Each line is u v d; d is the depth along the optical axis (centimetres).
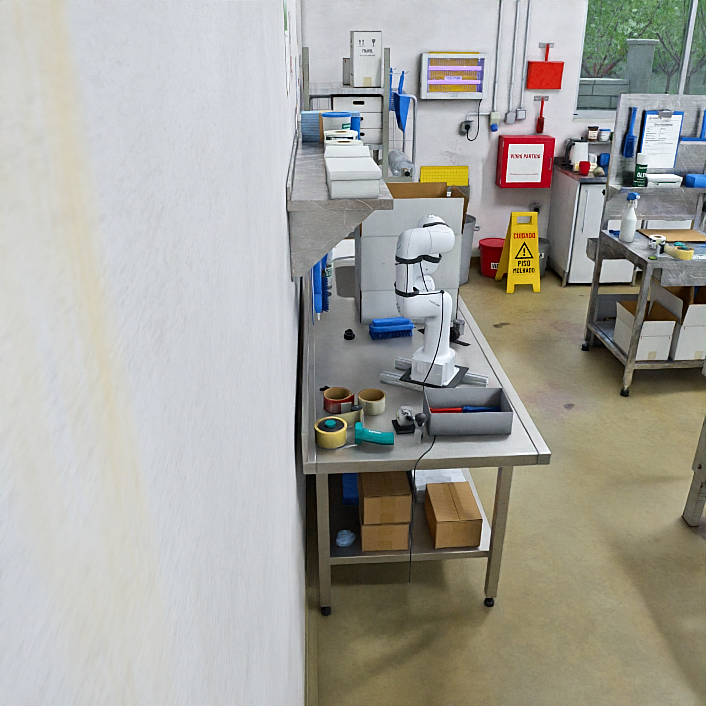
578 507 286.3
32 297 16.6
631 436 337.7
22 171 16.1
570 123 541.2
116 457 23.2
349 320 269.3
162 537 29.4
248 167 73.0
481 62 506.2
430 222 202.1
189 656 34.1
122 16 24.9
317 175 197.1
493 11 501.6
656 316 383.5
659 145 375.8
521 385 388.3
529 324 471.4
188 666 33.7
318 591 243.0
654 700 199.9
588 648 218.5
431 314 205.4
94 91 21.6
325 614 232.2
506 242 534.3
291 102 227.2
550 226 566.3
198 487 38.5
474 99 528.8
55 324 18.1
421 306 202.9
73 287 19.5
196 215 40.3
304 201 166.6
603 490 297.1
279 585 103.0
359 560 227.3
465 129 533.4
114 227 23.7
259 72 90.9
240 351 61.3
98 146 22.0
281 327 130.8
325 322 267.4
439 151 544.8
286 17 192.7
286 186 165.5
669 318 370.3
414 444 187.0
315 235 182.5
